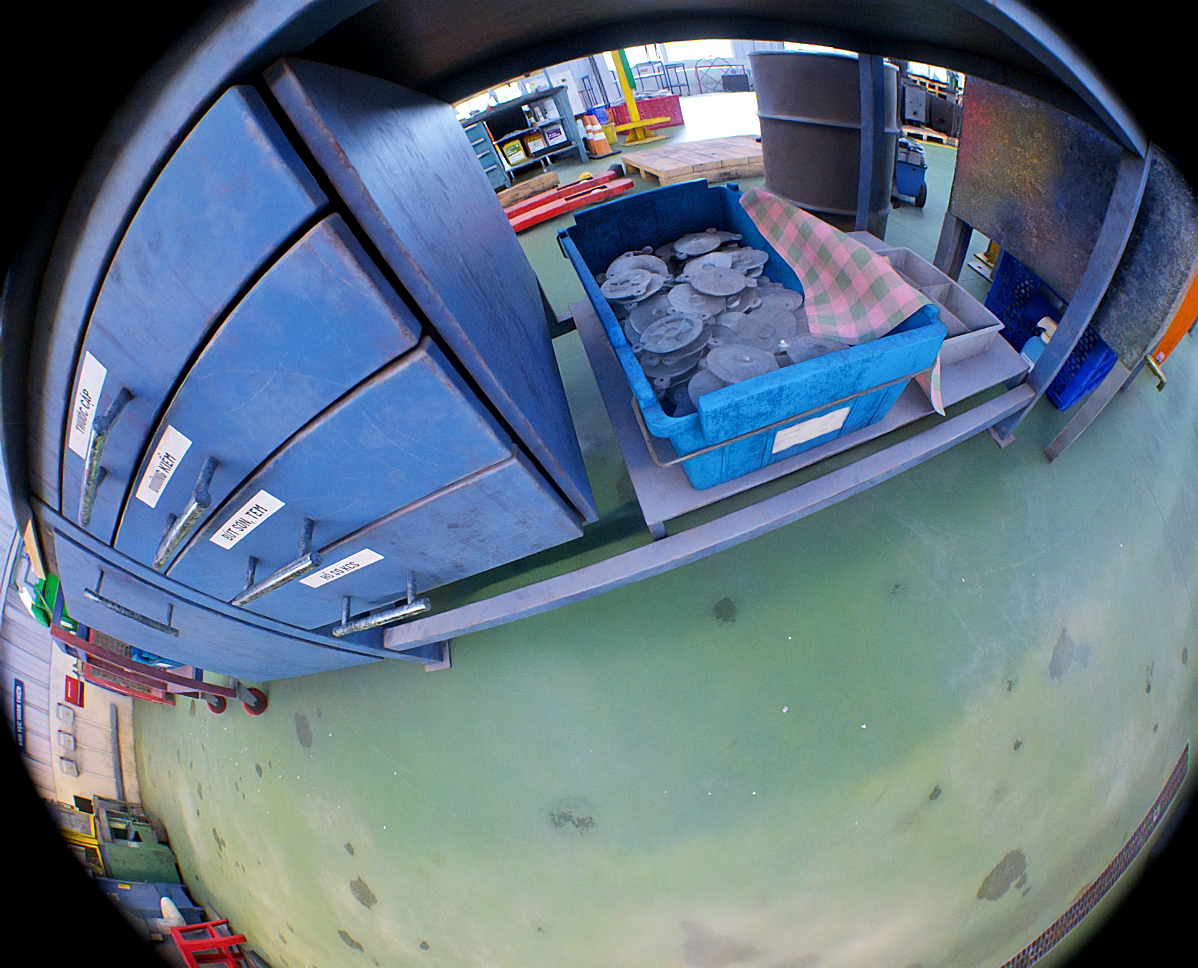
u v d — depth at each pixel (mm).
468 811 514
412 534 271
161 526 146
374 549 273
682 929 326
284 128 123
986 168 290
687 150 1655
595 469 804
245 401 124
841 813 377
